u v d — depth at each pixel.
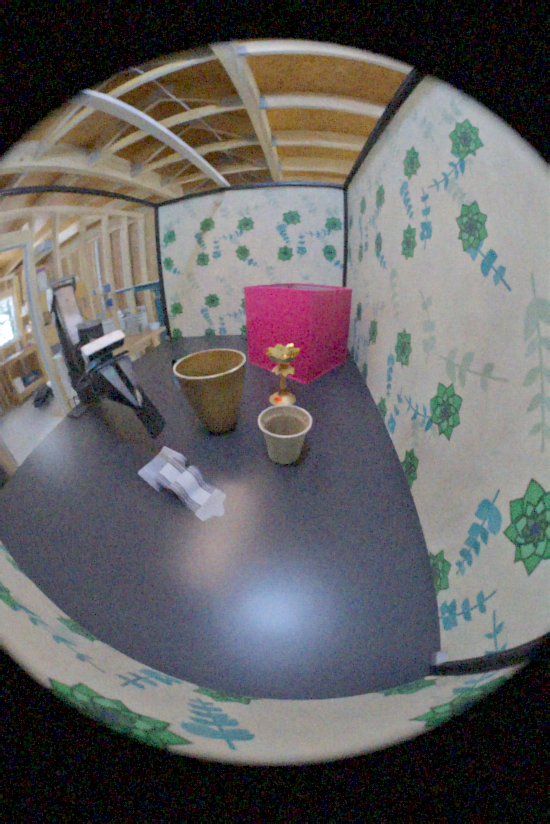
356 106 0.381
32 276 0.991
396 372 0.457
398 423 0.437
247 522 0.319
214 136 1.204
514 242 0.087
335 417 0.543
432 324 0.297
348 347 0.963
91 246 2.544
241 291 1.048
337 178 1.826
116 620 0.152
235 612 0.198
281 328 0.661
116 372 0.383
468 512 0.182
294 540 0.291
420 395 0.348
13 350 2.276
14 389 2.088
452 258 0.207
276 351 0.574
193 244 0.923
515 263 0.098
